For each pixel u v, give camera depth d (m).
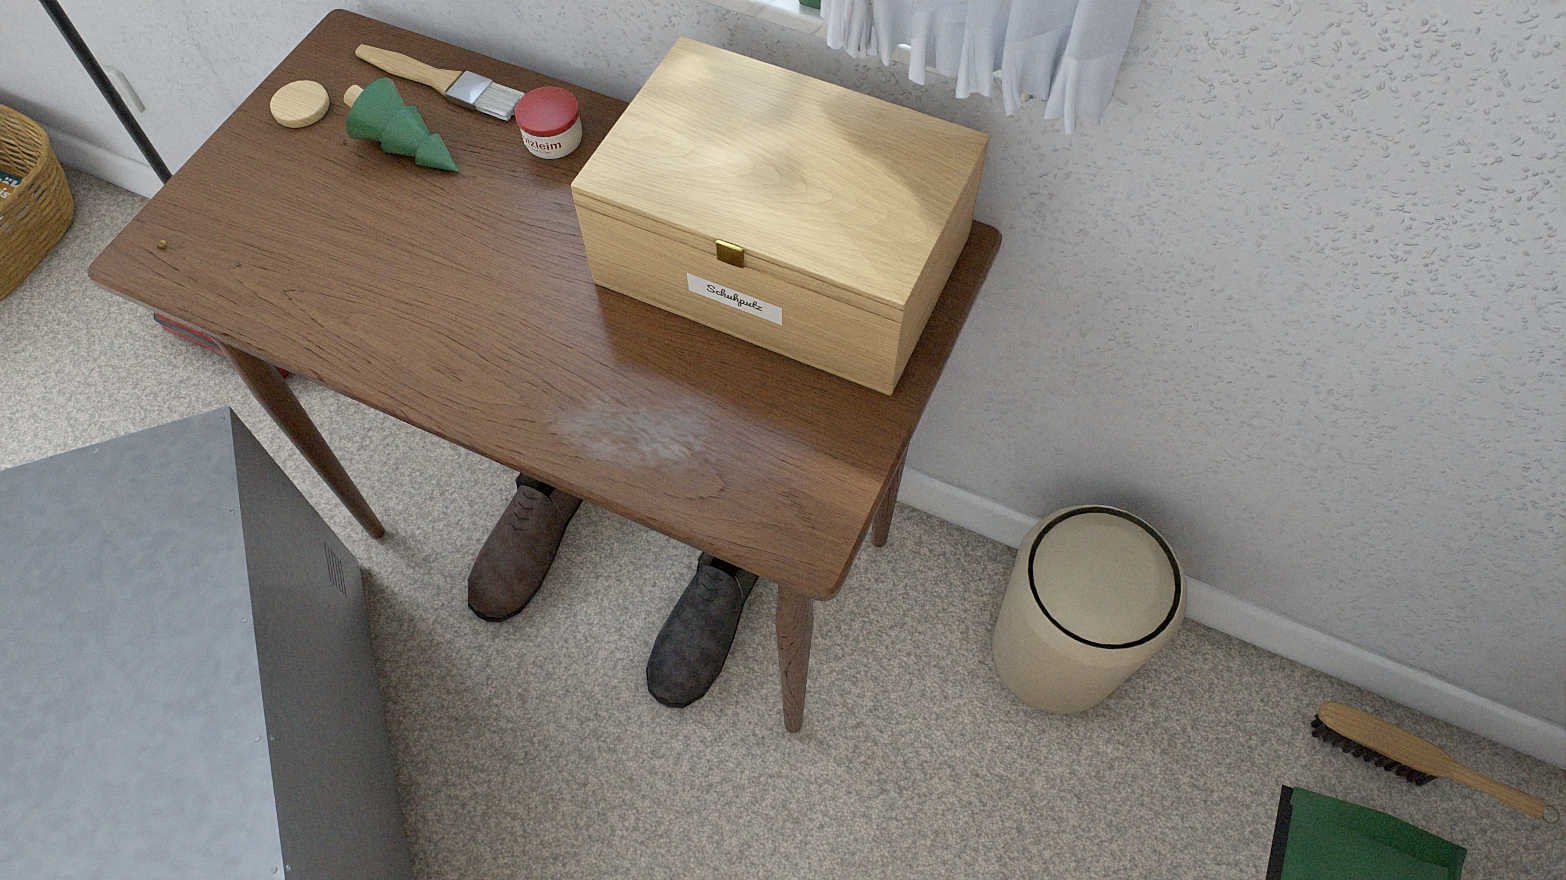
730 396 0.988
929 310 1.009
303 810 1.096
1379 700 1.514
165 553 1.154
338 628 1.417
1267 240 0.981
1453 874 1.377
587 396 0.989
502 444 0.966
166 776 1.041
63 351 1.820
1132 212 1.025
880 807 1.454
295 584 1.293
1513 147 0.804
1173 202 0.994
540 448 0.964
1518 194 0.833
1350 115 0.845
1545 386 0.972
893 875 1.413
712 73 0.995
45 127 1.950
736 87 0.986
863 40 0.931
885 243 0.898
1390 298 0.972
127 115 1.445
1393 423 1.097
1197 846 1.425
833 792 1.464
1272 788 1.459
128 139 1.849
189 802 1.029
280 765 1.072
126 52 1.605
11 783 1.037
